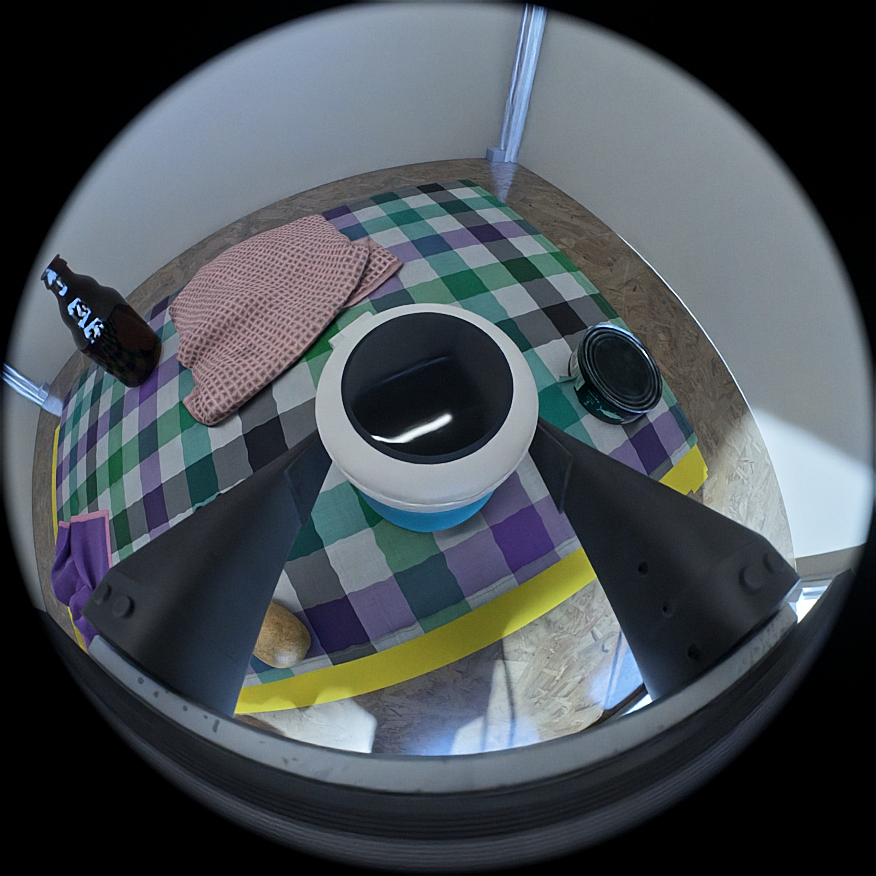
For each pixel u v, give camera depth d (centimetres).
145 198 17.2
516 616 17.9
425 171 37.4
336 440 7.8
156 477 19.3
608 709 14.7
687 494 21.2
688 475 21.8
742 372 24.8
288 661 12.6
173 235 26.7
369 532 19.4
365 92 21.7
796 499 18.5
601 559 5.3
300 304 24.1
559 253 30.2
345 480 20.5
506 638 17.4
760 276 16.1
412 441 7.5
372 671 16.1
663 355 26.2
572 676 16.1
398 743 13.8
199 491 19.4
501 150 38.9
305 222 28.0
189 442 20.6
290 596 17.5
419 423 7.6
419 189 34.4
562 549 19.5
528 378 8.7
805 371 14.4
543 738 14.0
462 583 18.6
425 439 7.6
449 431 7.6
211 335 21.6
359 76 18.4
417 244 29.1
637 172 23.5
